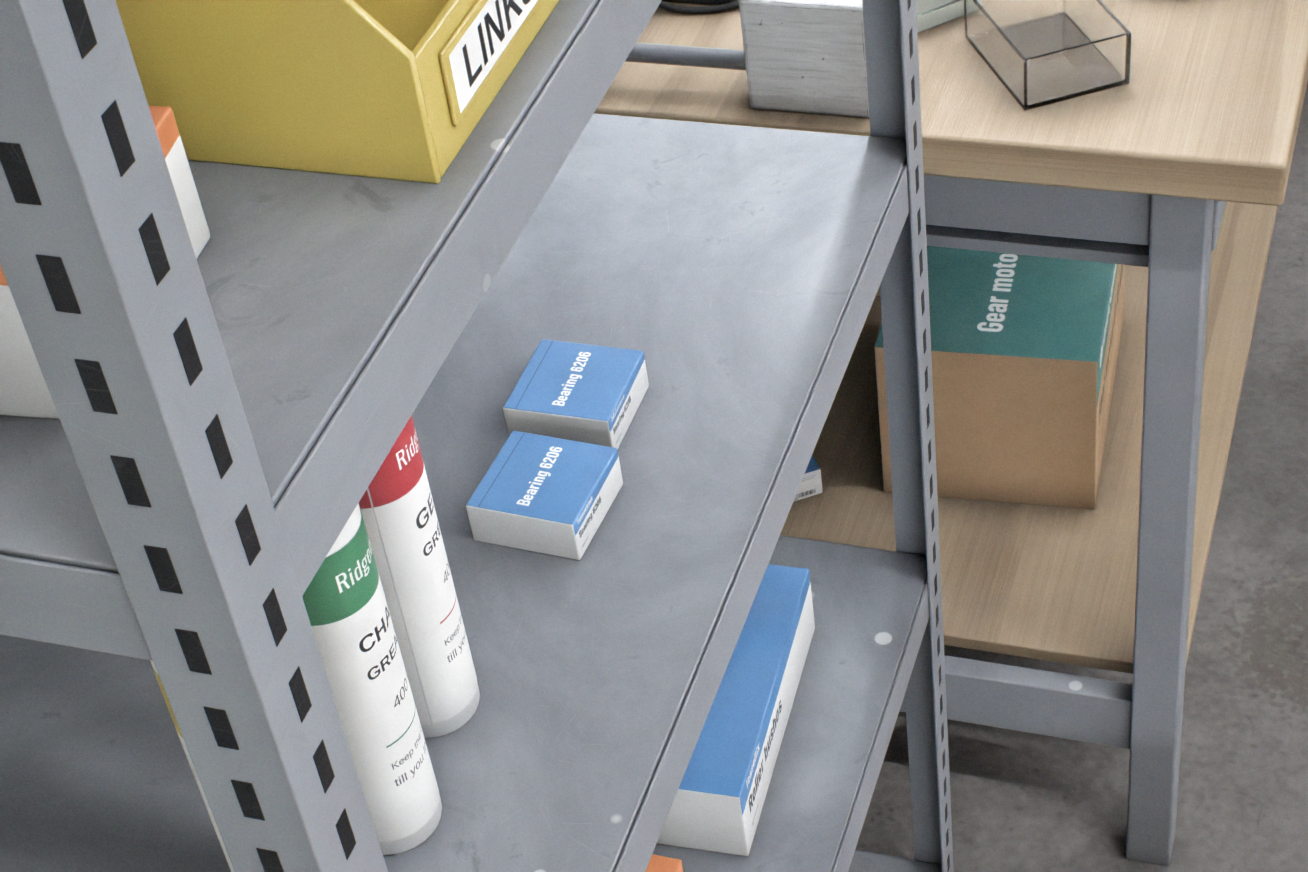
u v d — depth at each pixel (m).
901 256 1.677
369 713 1.085
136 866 1.169
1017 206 1.774
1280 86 1.683
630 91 1.780
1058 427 2.231
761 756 1.671
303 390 0.774
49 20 0.572
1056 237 1.841
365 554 1.039
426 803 1.147
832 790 1.697
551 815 1.163
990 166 1.686
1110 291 2.264
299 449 0.750
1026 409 2.225
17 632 0.754
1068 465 2.261
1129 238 1.761
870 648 1.804
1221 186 1.634
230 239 0.849
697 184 1.587
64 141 0.587
